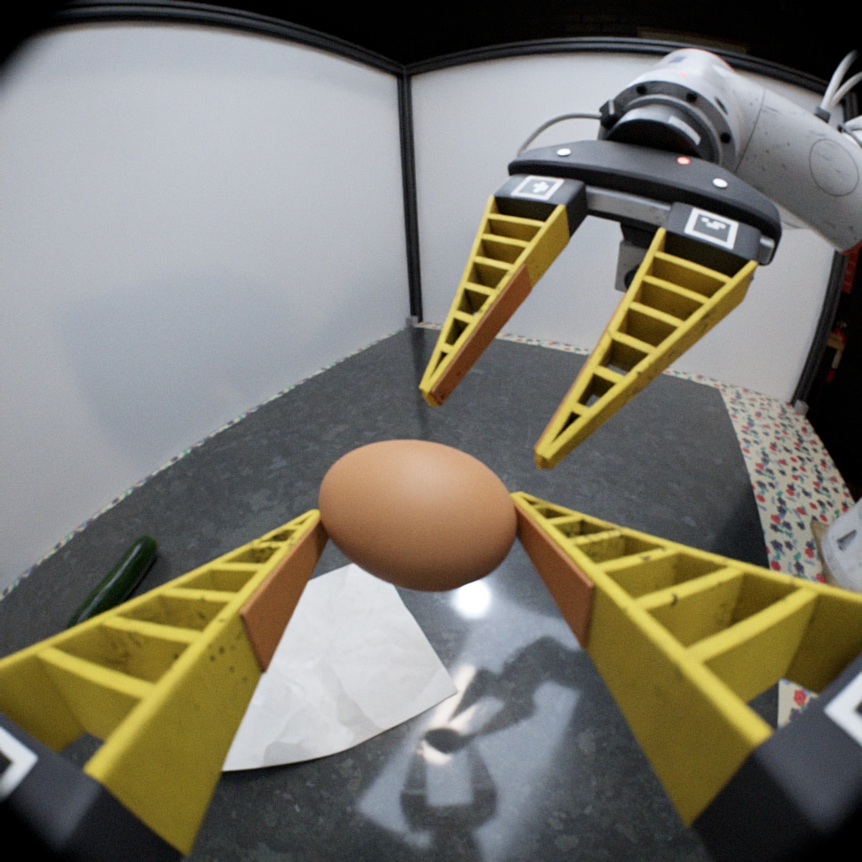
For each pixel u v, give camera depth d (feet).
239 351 1.980
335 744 0.655
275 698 0.692
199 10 0.696
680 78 0.301
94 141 0.769
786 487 1.281
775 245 0.271
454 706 0.756
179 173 1.234
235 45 1.039
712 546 1.084
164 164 1.140
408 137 2.475
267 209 1.797
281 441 1.820
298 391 2.324
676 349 0.285
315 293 2.382
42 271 0.830
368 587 1.057
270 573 0.207
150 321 1.419
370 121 2.167
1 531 0.820
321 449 1.745
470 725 0.709
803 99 0.805
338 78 1.731
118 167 0.943
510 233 0.428
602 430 1.786
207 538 1.243
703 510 1.243
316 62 1.521
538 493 1.423
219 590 0.210
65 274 0.938
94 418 1.261
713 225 0.287
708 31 2.125
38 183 0.635
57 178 0.706
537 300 2.869
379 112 2.197
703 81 0.298
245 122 1.393
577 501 1.368
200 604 0.166
